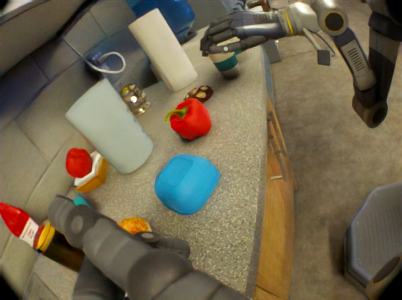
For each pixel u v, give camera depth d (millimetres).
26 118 507
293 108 1749
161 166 445
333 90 1631
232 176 333
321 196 1086
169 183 323
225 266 230
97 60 745
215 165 370
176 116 440
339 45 314
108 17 883
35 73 542
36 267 395
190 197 304
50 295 293
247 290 201
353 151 1145
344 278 683
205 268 239
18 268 359
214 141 419
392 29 252
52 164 578
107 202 450
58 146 608
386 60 307
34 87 539
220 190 324
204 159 338
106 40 863
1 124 420
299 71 2110
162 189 326
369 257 526
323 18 276
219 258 242
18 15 230
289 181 931
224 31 350
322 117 1498
